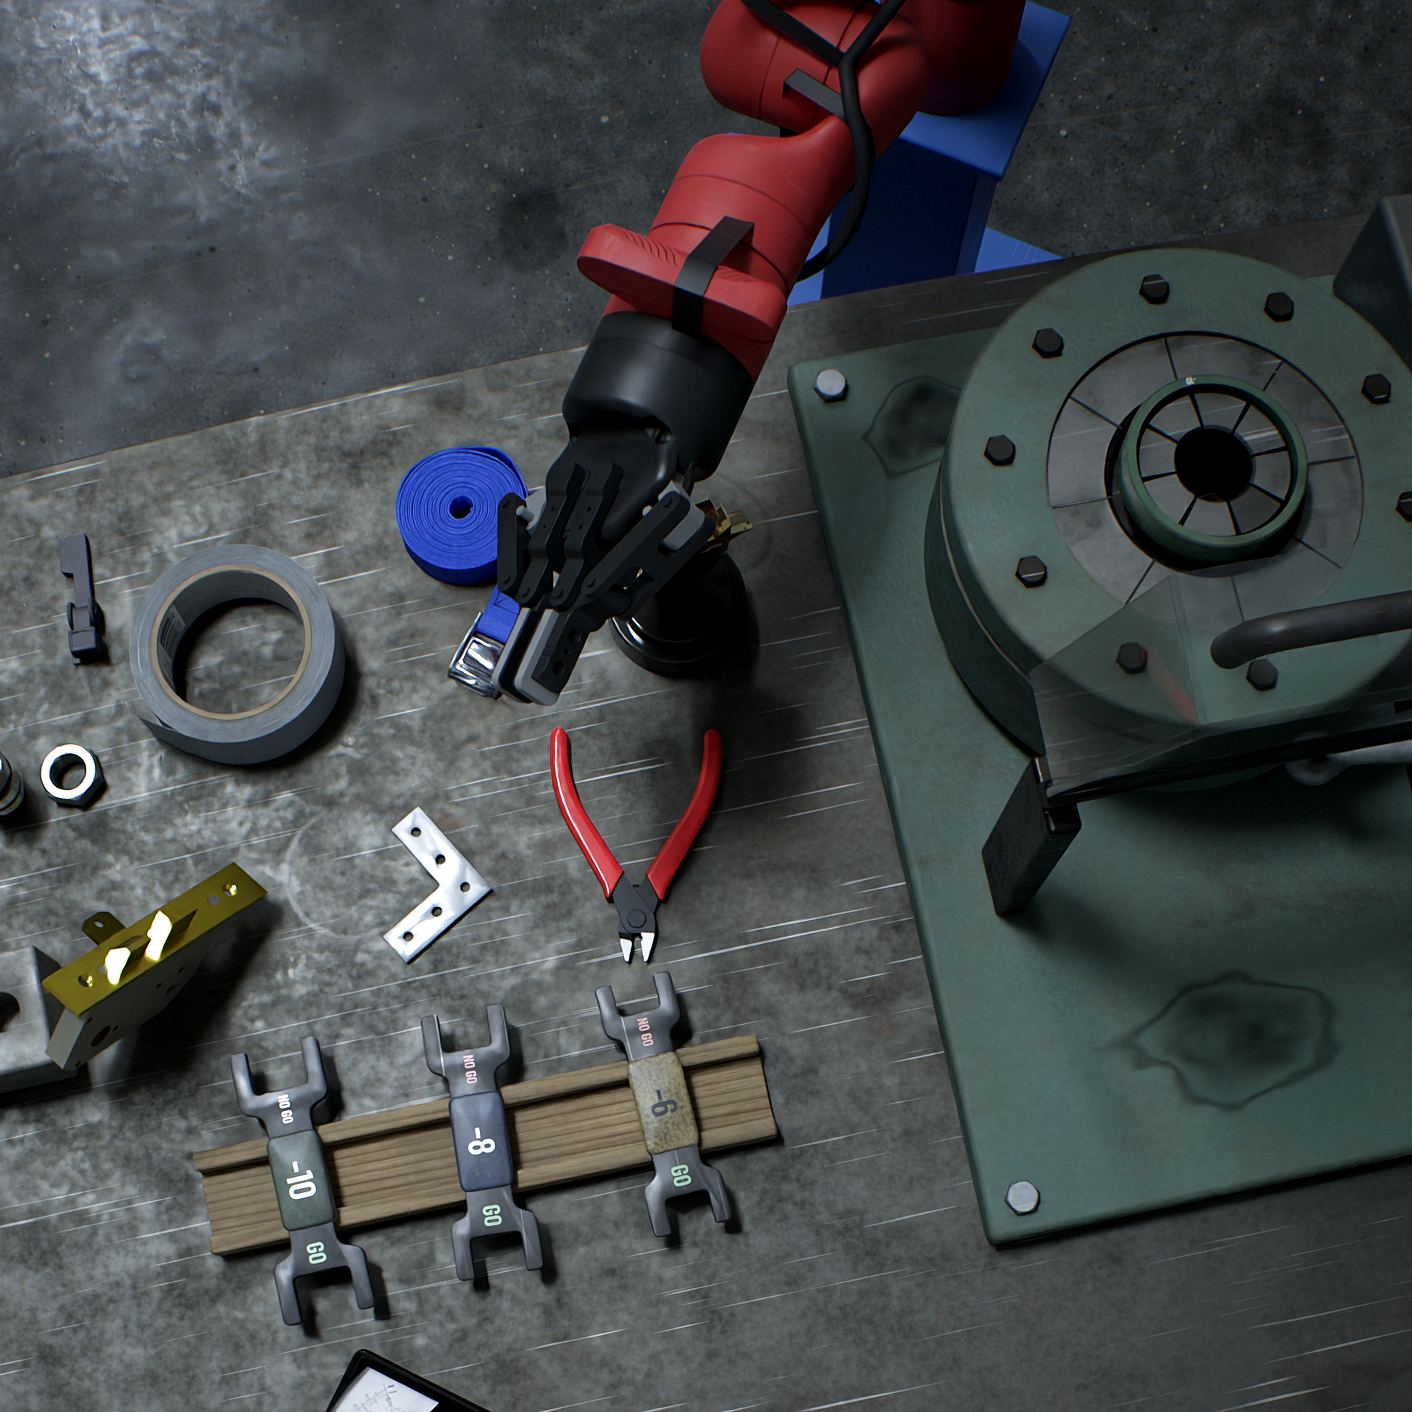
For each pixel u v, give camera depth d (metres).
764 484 1.298
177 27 2.224
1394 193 2.189
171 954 1.202
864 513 1.269
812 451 1.273
